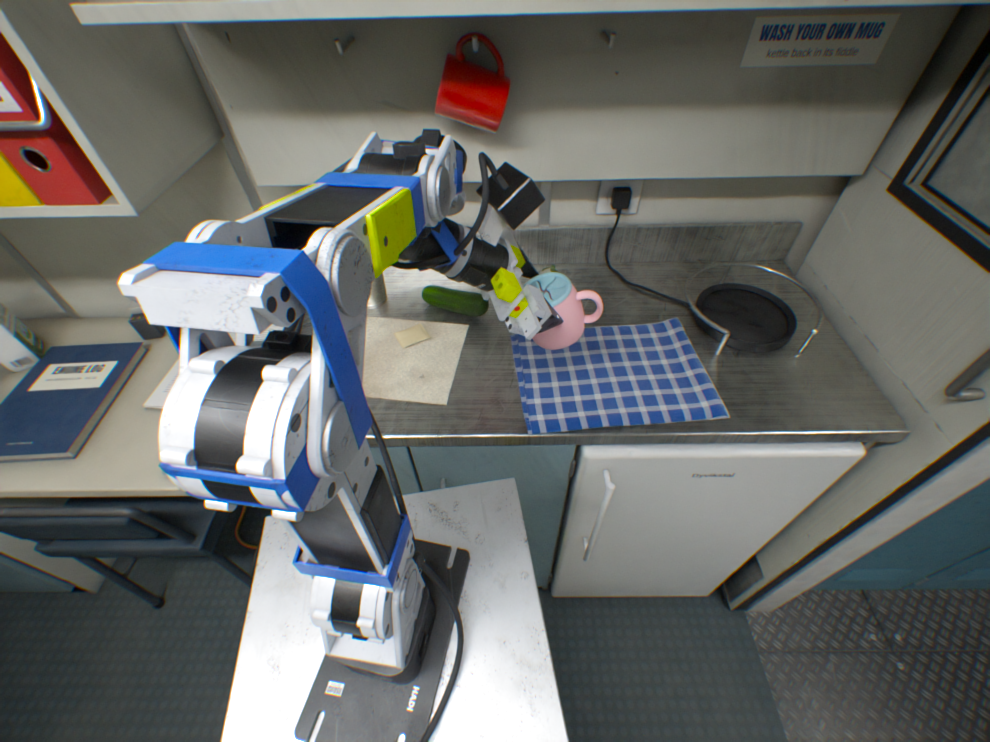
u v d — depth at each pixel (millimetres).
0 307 987
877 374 787
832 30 631
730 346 823
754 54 653
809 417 718
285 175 786
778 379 773
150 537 937
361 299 241
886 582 1217
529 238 968
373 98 696
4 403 930
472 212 938
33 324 1137
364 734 436
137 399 963
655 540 998
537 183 892
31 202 612
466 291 884
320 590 366
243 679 477
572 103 701
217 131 801
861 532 888
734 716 1165
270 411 203
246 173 874
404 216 306
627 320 882
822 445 735
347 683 464
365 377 790
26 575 1208
